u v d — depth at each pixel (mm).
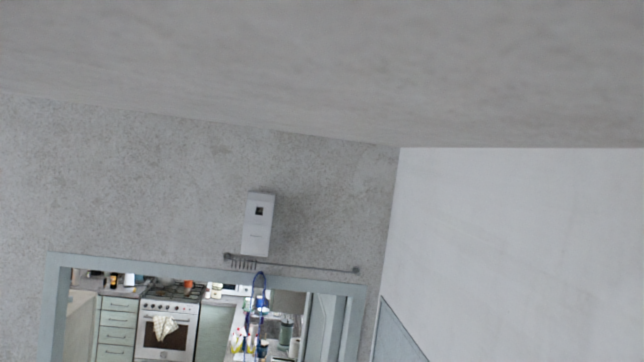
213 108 874
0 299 1519
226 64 350
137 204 1539
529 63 225
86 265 1533
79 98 1178
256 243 1498
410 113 513
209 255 1573
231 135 1551
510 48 204
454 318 1003
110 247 1540
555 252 688
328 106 557
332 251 1612
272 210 1505
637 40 170
